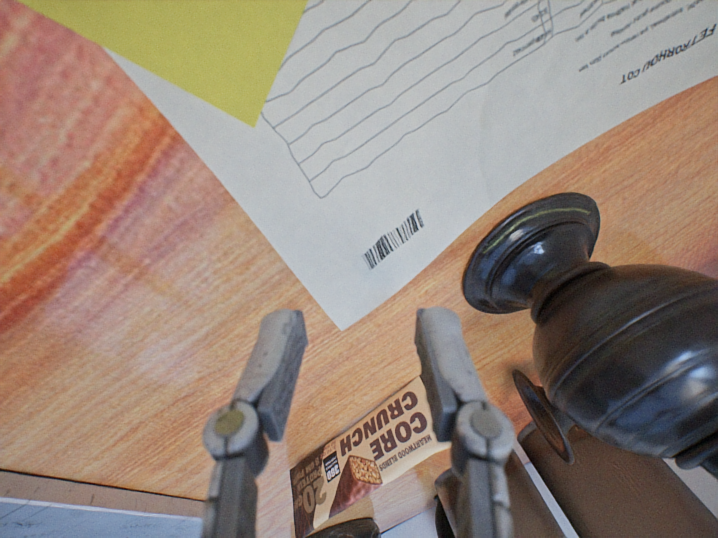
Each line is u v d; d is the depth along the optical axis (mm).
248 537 60
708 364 116
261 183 128
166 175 124
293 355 90
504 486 60
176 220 136
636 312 129
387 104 126
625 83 153
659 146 187
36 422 188
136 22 94
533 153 163
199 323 175
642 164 192
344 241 142
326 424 291
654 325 125
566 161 175
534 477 620
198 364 195
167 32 97
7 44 91
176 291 158
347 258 144
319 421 284
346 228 140
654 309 127
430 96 129
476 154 151
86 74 99
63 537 250
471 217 167
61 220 123
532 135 157
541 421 318
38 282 136
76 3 89
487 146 151
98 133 110
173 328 172
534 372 349
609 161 183
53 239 127
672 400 119
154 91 106
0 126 101
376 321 217
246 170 125
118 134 111
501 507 55
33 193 115
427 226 155
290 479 324
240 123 117
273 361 84
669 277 136
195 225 139
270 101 116
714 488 517
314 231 138
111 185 121
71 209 122
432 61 123
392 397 281
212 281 160
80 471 231
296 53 110
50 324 150
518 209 187
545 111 151
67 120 105
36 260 130
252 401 75
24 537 233
